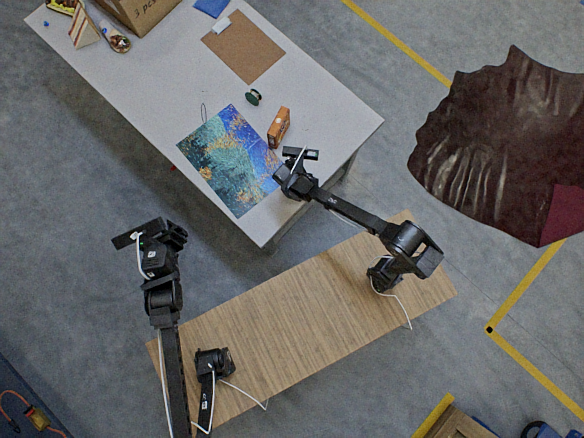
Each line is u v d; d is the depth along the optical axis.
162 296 0.866
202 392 1.092
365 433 2.066
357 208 0.995
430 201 2.331
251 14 1.666
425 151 2.394
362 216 0.974
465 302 2.211
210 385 1.109
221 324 1.376
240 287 2.216
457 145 2.404
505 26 2.583
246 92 1.525
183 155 1.533
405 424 2.077
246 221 1.481
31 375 2.109
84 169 2.351
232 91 1.591
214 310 1.385
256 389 1.333
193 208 2.308
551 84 2.492
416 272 0.897
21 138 2.388
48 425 1.821
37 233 2.269
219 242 2.268
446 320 2.190
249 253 2.257
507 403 2.103
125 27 1.647
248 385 1.335
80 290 2.204
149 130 1.553
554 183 2.359
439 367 2.138
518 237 2.289
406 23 2.581
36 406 1.838
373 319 1.384
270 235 1.470
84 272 2.225
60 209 2.299
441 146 2.402
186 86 1.594
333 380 2.119
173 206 2.310
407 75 2.502
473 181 2.355
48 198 2.312
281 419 2.076
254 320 1.380
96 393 2.094
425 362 2.143
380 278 1.265
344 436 2.062
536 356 2.155
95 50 1.624
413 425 2.076
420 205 2.326
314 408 2.089
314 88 1.598
